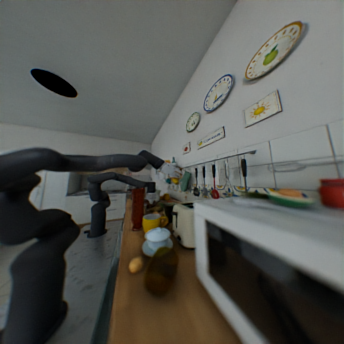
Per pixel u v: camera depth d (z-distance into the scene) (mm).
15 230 255
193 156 1033
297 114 395
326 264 93
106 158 356
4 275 940
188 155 1123
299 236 110
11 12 695
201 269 246
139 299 218
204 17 723
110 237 709
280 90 444
